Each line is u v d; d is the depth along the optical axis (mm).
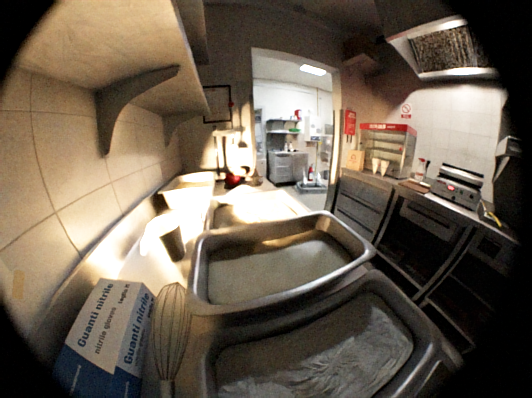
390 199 876
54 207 100
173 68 220
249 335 116
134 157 413
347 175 1381
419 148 803
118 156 318
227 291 179
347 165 1360
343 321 123
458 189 320
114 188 298
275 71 2375
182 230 426
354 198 1311
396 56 627
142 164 473
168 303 188
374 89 1133
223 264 233
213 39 722
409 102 755
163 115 626
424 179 787
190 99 477
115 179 305
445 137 485
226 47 779
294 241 284
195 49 505
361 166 1223
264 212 485
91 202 204
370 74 998
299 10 629
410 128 707
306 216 307
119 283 150
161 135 665
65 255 105
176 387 57
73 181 151
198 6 219
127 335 82
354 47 760
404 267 689
